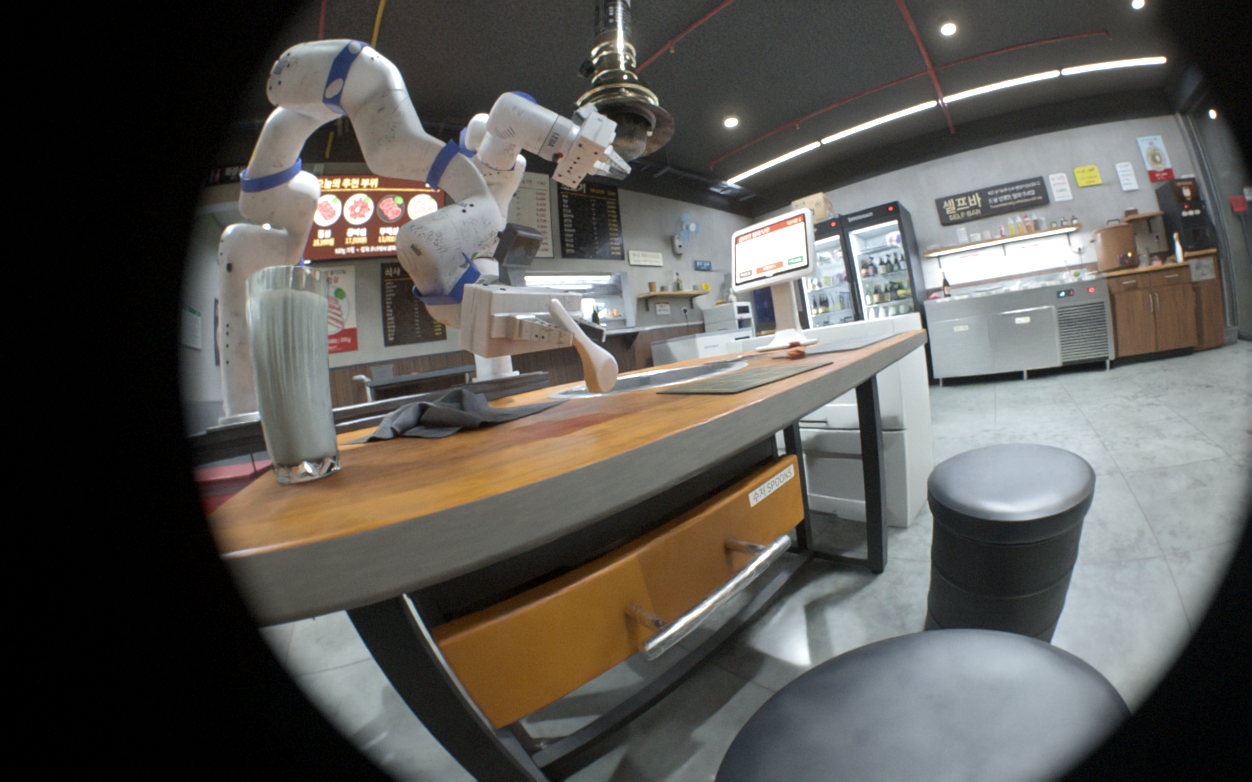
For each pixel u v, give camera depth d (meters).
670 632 0.161
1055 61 1.832
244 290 0.231
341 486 0.136
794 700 0.231
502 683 0.119
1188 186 1.424
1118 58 1.433
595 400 0.464
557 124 0.484
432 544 0.111
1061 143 2.558
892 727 0.174
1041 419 1.743
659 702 0.573
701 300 4.219
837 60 2.296
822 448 1.379
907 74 2.438
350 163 1.548
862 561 0.973
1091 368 2.397
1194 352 1.632
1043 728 0.107
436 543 0.113
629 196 3.563
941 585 0.549
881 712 0.193
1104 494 0.840
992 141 3.067
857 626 0.743
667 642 0.156
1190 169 1.526
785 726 0.201
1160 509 0.589
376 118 0.254
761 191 5.065
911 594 0.806
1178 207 1.562
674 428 0.234
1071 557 0.402
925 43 2.003
